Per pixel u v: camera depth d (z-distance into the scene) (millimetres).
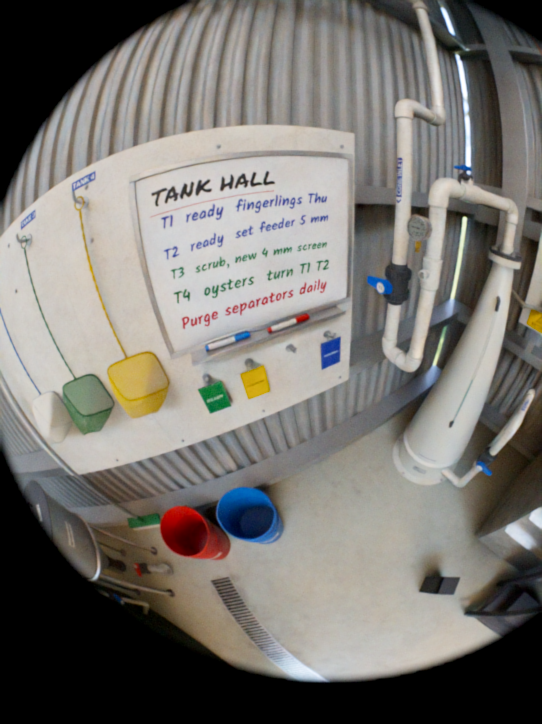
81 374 389
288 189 551
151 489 867
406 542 931
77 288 323
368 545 945
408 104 448
